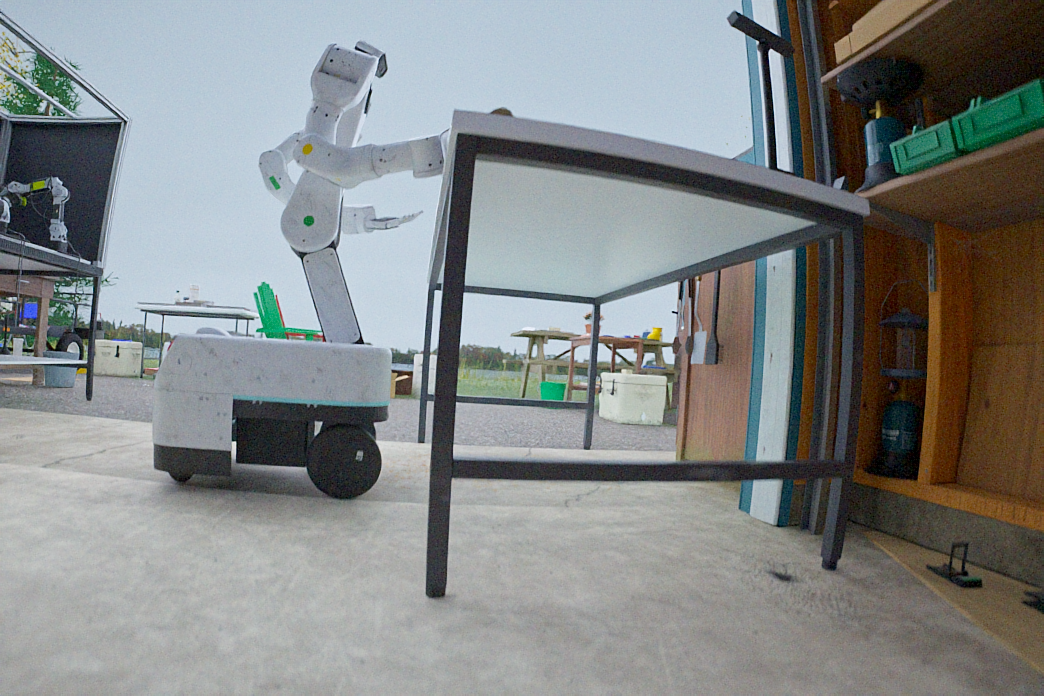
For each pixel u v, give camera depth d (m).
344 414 1.228
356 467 1.251
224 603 0.627
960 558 0.889
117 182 2.522
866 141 0.978
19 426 1.542
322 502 1.202
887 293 1.264
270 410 1.177
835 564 0.889
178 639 0.511
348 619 0.647
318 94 1.176
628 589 0.824
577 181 0.927
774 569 0.911
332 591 0.728
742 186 0.835
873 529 1.155
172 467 1.105
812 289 1.210
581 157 0.780
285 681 0.479
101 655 0.443
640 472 0.804
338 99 1.190
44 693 0.372
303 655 0.539
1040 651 0.526
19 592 0.525
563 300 2.369
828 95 1.132
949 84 0.931
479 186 0.990
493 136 0.754
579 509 1.336
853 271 0.887
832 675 0.526
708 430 1.766
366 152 1.168
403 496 1.340
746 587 0.828
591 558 0.971
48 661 0.414
